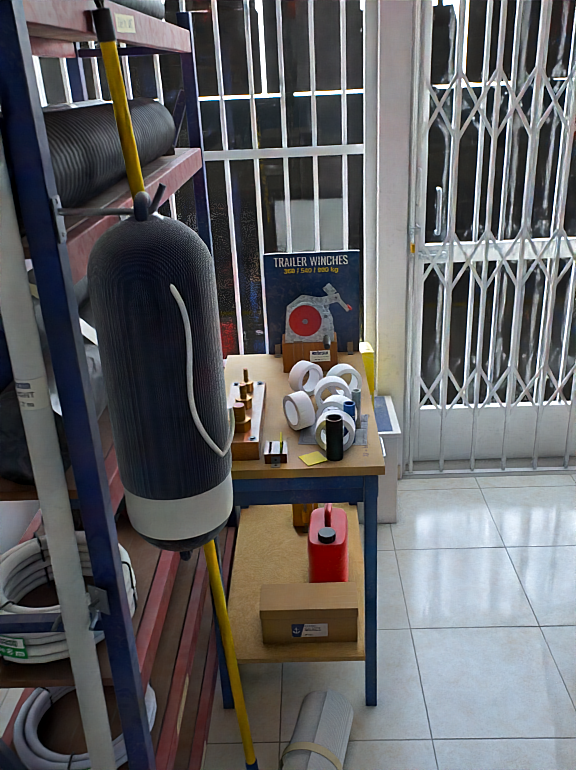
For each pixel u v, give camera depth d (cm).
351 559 255.9
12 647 131.9
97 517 113.0
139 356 94.6
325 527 234.3
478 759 203.2
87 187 121.4
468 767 201.0
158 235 92.0
